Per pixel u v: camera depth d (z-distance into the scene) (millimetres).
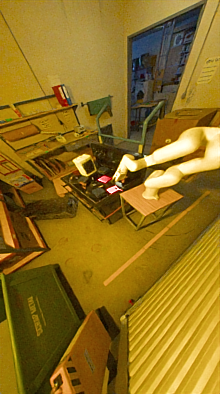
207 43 1411
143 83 4245
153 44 4976
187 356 418
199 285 683
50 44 1505
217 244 930
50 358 587
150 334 626
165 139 1976
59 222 1802
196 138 355
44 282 972
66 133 2431
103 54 1888
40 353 580
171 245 1320
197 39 1437
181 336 495
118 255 1333
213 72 1542
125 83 2403
